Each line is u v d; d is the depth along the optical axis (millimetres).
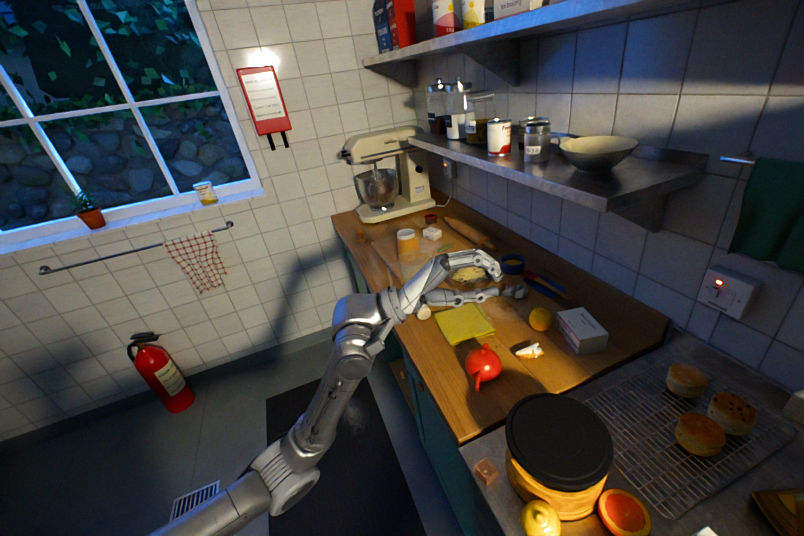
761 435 665
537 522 539
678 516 568
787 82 567
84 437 1982
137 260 1791
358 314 542
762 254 613
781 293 659
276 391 2098
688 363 843
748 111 624
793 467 622
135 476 1732
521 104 1167
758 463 635
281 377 2194
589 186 708
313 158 1910
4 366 1763
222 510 533
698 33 658
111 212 1781
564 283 1190
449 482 1258
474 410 806
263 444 1796
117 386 2028
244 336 2204
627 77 808
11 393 1828
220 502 541
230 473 1682
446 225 1741
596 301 1087
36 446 1970
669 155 769
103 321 1851
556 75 996
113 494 1665
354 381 518
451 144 1242
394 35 1537
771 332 693
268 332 2258
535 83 1080
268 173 1855
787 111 577
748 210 612
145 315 1920
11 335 1718
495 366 847
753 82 606
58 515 1610
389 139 1735
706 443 617
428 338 1038
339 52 1744
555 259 1213
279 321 2254
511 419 651
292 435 608
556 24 702
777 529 539
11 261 1595
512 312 1092
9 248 1619
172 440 1888
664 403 760
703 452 630
